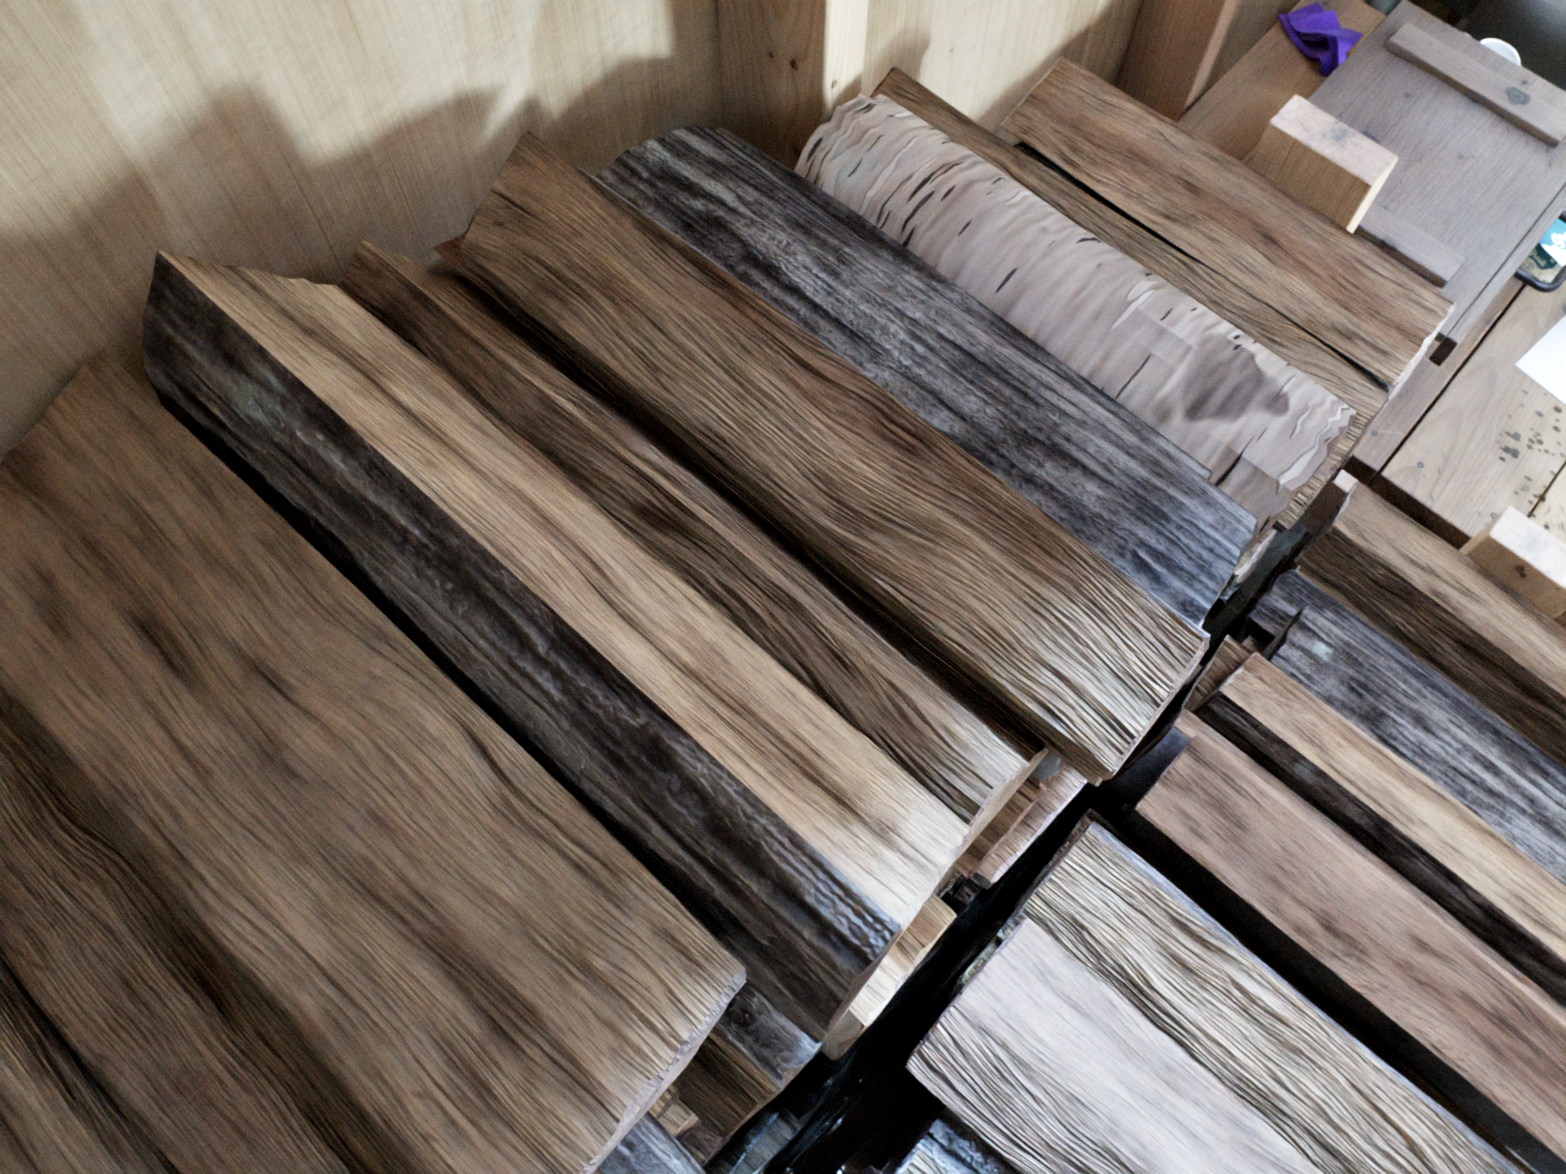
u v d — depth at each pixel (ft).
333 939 1.184
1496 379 3.900
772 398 1.505
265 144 1.801
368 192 2.026
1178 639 1.345
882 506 1.457
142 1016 1.392
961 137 2.372
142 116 1.614
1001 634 1.411
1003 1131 1.847
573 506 1.377
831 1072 3.002
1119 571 1.367
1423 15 3.835
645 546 1.415
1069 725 1.383
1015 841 1.844
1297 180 2.939
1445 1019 2.345
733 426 1.527
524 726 1.212
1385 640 3.372
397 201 2.092
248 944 1.194
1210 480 1.982
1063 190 2.305
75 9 1.450
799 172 2.215
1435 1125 1.873
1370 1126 1.914
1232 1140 1.821
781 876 1.070
